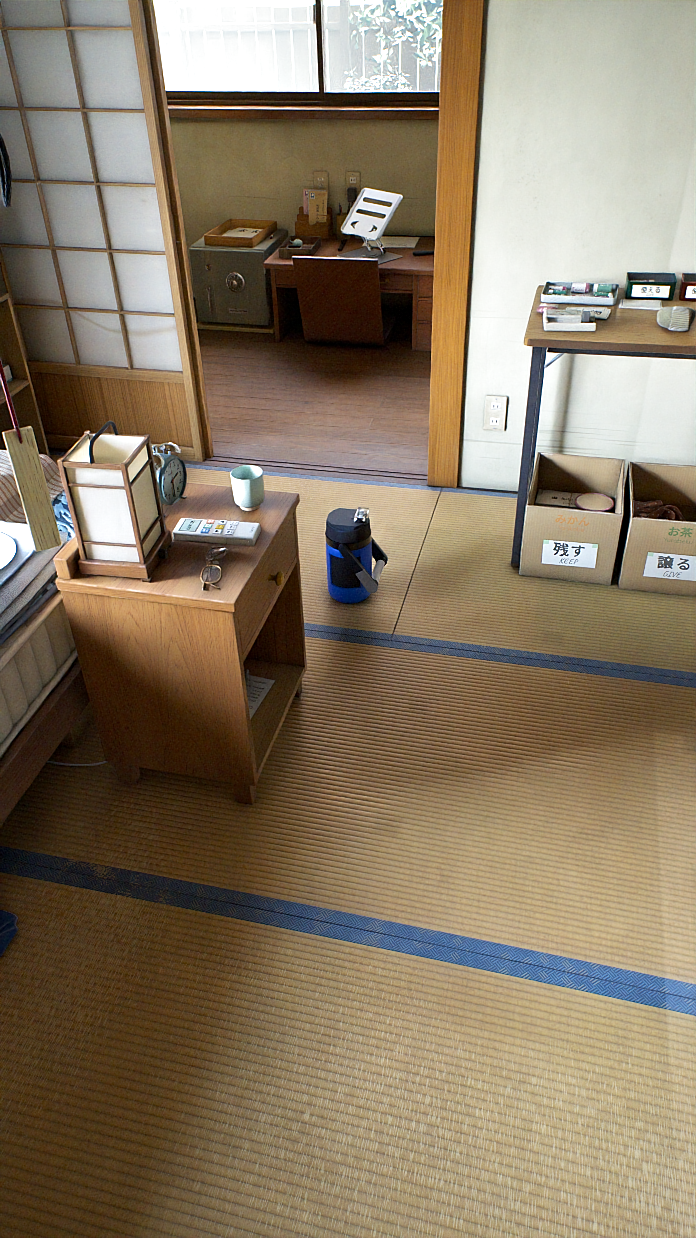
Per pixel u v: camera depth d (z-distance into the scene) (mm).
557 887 1928
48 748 1980
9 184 634
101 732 2103
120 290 3293
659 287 2655
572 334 2478
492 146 2698
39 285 3362
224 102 4722
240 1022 1707
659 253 2757
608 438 3131
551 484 3070
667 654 2546
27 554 1952
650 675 2474
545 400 3106
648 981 1751
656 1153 1510
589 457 2983
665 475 2941
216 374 4362
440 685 2466
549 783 2166
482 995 1736
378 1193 1472
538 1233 1423
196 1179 1497
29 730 1916
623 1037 1665
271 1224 1442
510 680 2474
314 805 2131
